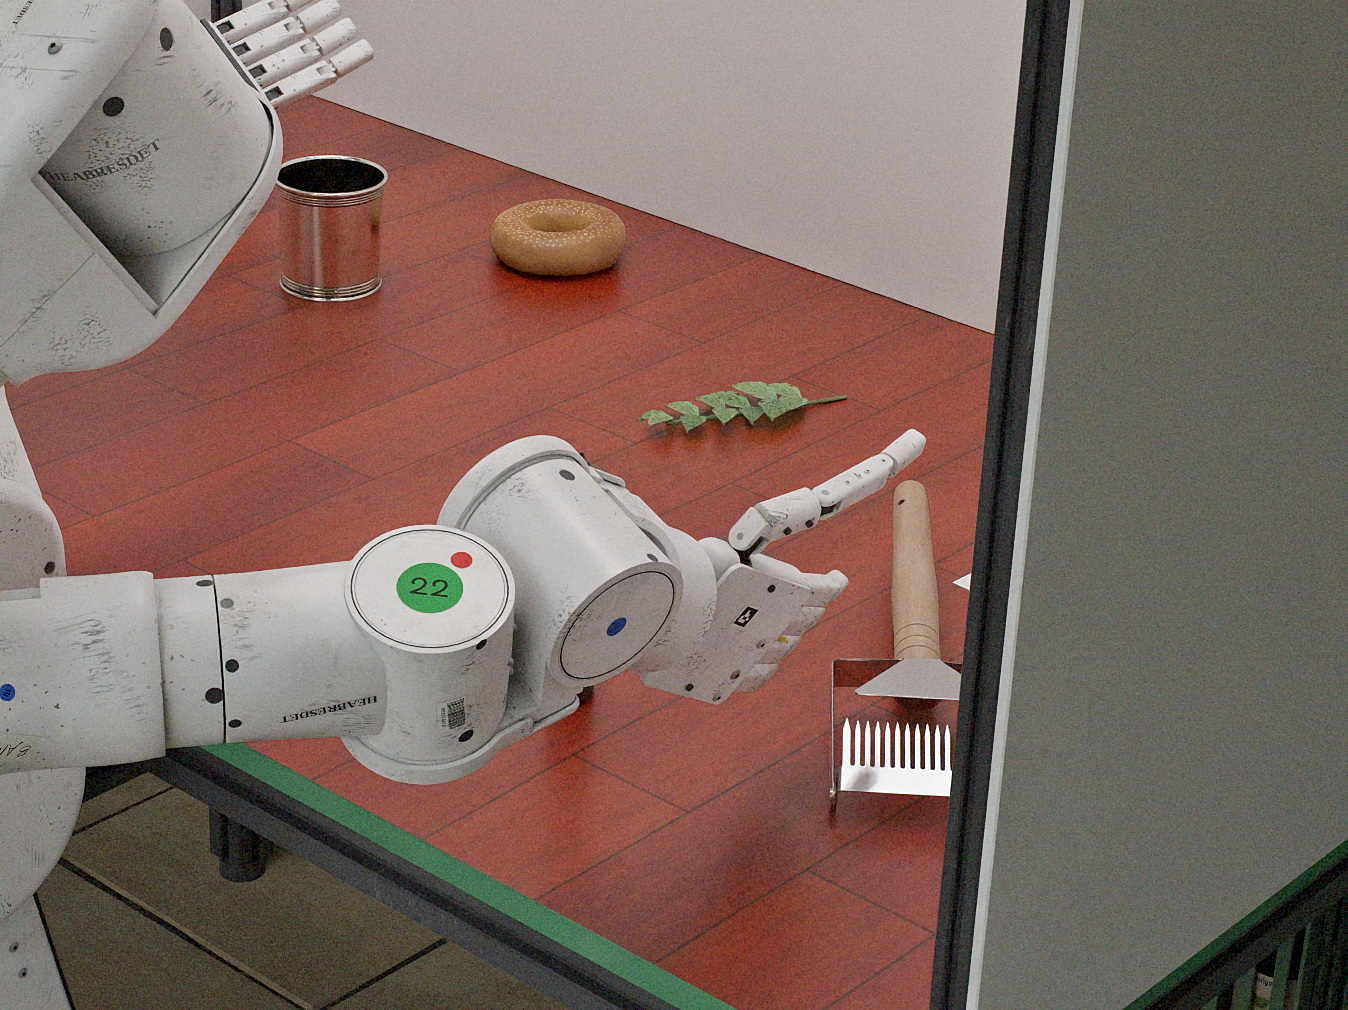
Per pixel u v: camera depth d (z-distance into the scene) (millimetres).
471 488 1423
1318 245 1379
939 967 1370
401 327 2200
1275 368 1385
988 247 2214
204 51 1367
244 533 1897
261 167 1407
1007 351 1238
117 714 1331
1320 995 2471
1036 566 1275
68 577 1356
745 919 1539
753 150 2335
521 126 2493
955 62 2182
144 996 2831
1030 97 1191
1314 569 1488
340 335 2182
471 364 2146
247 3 2670
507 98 2493
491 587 1374
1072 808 1372
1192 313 1308
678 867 1579
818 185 2302
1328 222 1379
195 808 3125
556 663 1404
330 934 2933
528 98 2477
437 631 1354
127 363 2122
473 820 1611
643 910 1542
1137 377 1289
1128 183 1231
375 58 2583
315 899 2986
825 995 1483
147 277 1397
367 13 2573
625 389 2119
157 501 1932
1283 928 1645
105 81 1311
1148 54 1210
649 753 1680
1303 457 1438
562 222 2341
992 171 2190
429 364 2143
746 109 2326
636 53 2384
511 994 2858
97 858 3034
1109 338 1260
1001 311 1232
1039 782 1339
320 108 2621
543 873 1568
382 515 1928
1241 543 1417
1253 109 1291
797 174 2313
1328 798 1593
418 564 1379
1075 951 1421
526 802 1629
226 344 2159
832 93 2266
